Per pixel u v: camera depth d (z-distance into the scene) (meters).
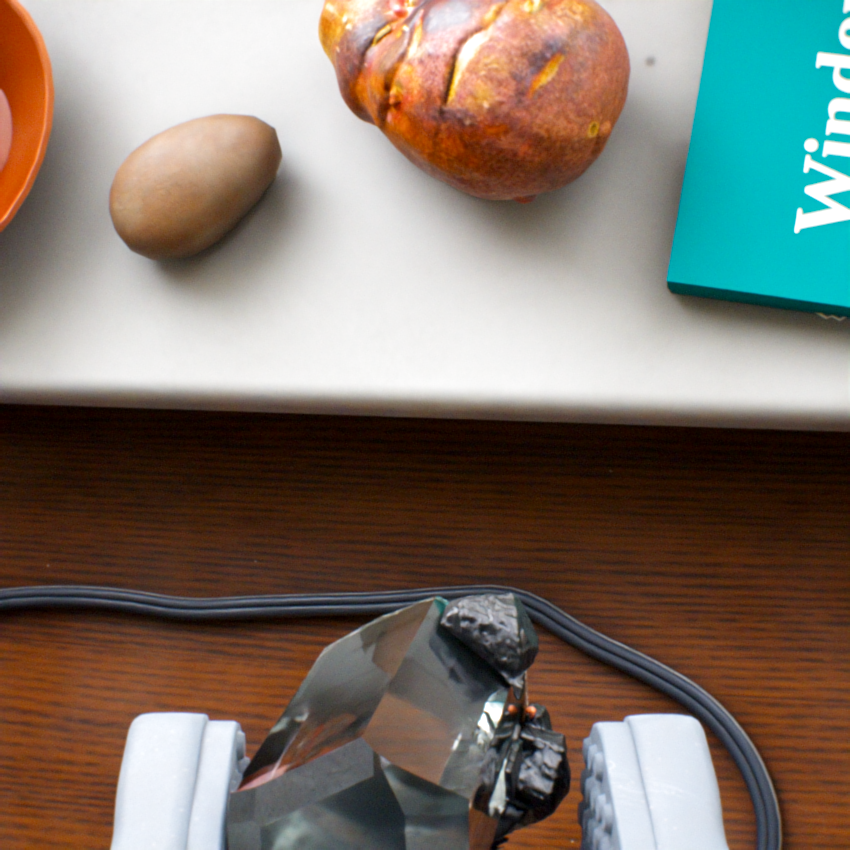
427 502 0.504
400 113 0.416
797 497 0.475
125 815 0.163
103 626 0.526
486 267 0.445
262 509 0.517
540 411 0.440
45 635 0.532
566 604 0.488
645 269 0.434
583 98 0.404
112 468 0.533
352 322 0.453
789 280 0.411
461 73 0.403
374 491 0.509
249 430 0.522
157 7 0.483
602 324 0.435
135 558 0.527
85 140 0.484
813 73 0.417
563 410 0.437
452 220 0.450
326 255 0.458
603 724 0.179
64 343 0.476
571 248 0.440
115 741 0.520
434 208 0.452
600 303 0.436
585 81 0.404
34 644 0.532
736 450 0.481
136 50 0.483
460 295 0.446
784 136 0.416
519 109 0.400
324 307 0.456
